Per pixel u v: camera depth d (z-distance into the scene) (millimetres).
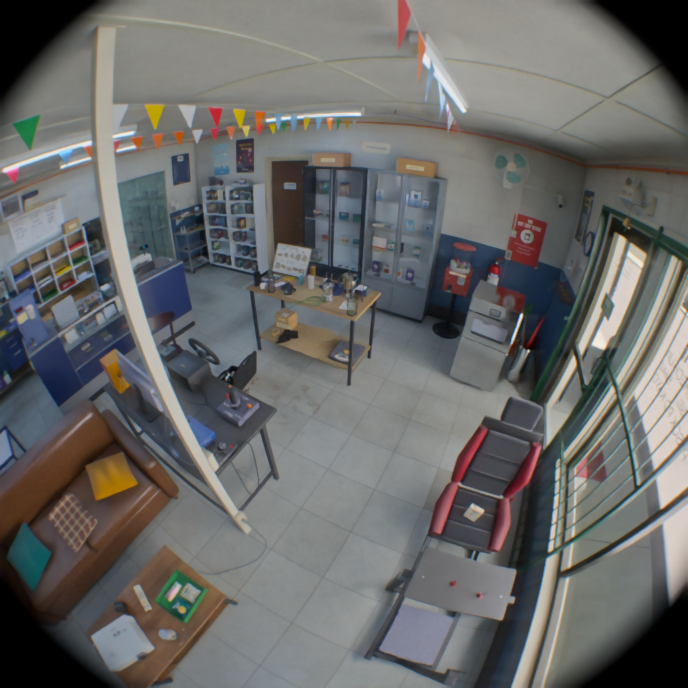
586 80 488
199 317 3988
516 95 983
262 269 4992
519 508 1899
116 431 1676
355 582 1521
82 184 2833
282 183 4235
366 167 3499
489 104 1350
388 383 3100
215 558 1558
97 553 1114
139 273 2951
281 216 4567
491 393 2993
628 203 1275
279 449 2396
